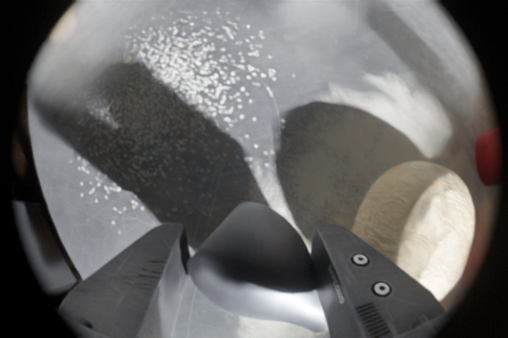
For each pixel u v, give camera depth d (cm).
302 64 15.0
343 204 13.5
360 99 14.5
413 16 16.0
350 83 14.7
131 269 6.7
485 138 11.9
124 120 14.9
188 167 14.2
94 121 15.0
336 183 13.7
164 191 14.0
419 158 13.7
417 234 8.7
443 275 7.9
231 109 14.6
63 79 16.1
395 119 14.2
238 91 14.8
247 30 15.6
